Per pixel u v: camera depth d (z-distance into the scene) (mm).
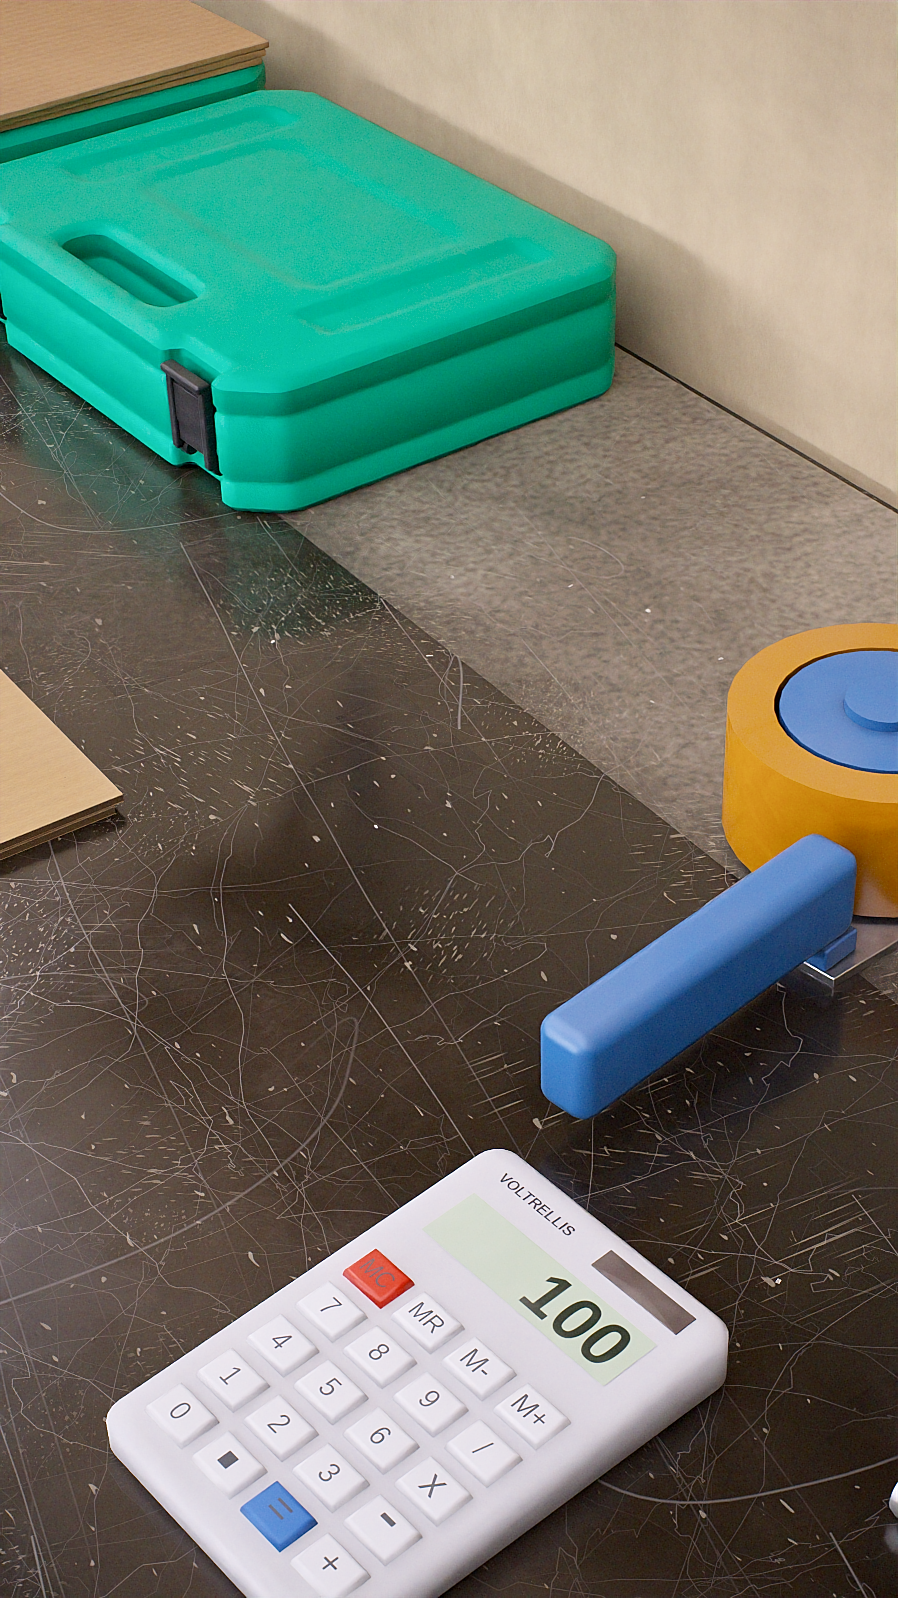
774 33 1025
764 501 1061
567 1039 728
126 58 1295
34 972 825
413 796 898
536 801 894
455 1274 690
